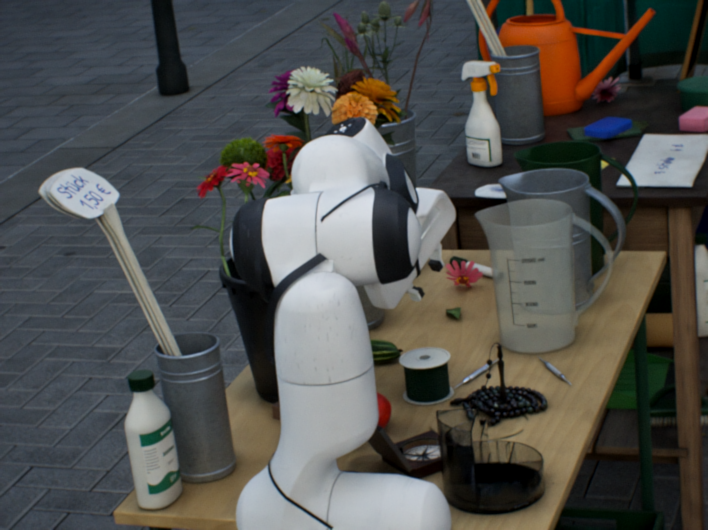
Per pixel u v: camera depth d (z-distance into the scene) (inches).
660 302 164.46
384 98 109.37
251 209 74.55
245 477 94.32
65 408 179.83
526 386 102.04
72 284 218.27
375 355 107.16
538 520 86.05
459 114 279.19
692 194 126.31
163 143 282.09
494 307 115.05
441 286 120.04
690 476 135.66
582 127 145.95
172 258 224.10
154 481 90.90
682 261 129.32
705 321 155.15
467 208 133.92
